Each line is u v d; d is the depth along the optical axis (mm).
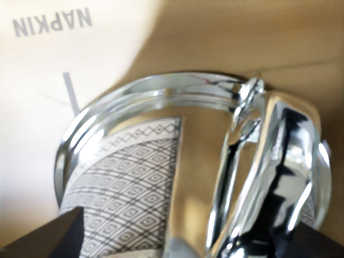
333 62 257
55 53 263
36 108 275
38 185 291
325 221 290
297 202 160
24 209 298
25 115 276
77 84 269
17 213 299
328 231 292
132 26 256
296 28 252
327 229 292
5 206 298
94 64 264
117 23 256
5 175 290
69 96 271
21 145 283
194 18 253
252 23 253
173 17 254
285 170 160
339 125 269
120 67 264
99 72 266
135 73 265
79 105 273
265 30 253
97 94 270
